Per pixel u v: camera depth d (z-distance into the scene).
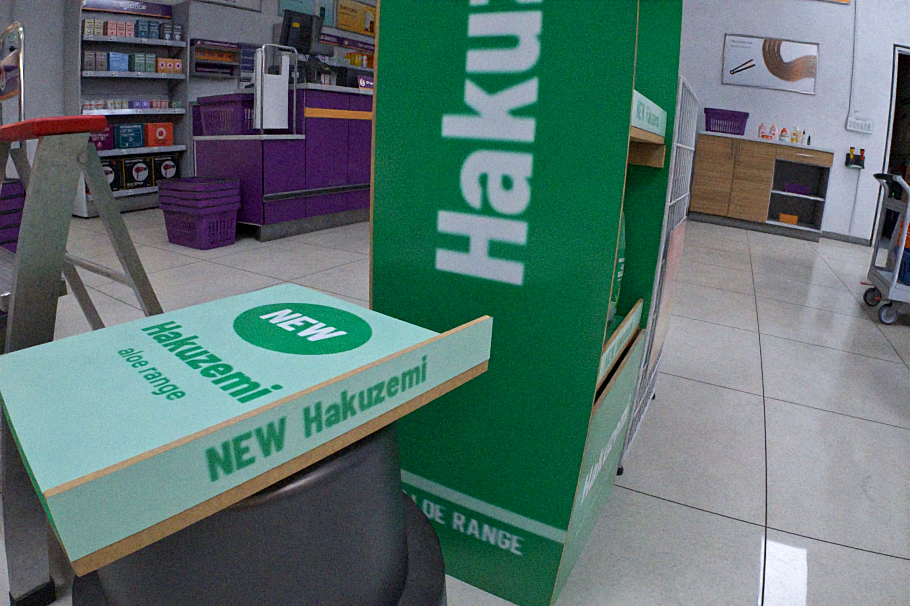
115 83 3.668
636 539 0.801
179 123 4.174
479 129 0.535
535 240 0.535
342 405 0.318
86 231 3.071
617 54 0.445
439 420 0.657
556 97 0.486
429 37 0.536
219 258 2.475
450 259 0.592
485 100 0.523
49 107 3.307
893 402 1.250
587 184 0.493
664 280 0.887
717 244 3.619
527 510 0.623
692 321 1.899
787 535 0.781
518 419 0.597
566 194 0.506
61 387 0.329
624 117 0.458
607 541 0.798
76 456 0.257
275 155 2.757
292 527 0.310
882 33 3.791
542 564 0.632
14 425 0.274
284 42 3.016
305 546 0.319
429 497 0.701
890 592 0.610
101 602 0.371
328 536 0.331
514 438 0.606
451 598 0.681
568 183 0.502
